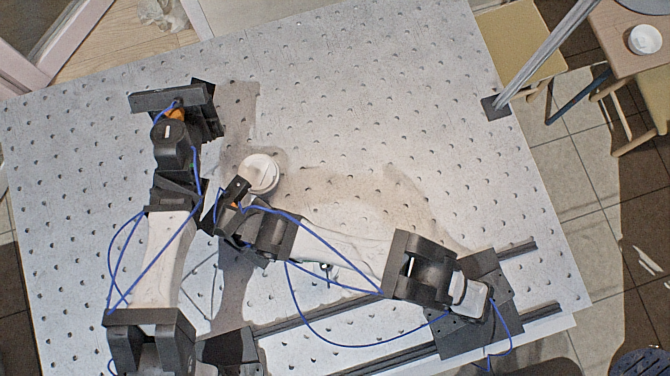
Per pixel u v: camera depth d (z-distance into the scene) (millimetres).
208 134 870
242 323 1061
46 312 1067
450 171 1128
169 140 725
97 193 1121
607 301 1835
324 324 1059
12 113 1162
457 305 771
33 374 1791
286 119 1155
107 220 1108
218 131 892
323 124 1152
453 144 1141
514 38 1706
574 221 1898
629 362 1739
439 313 1028
